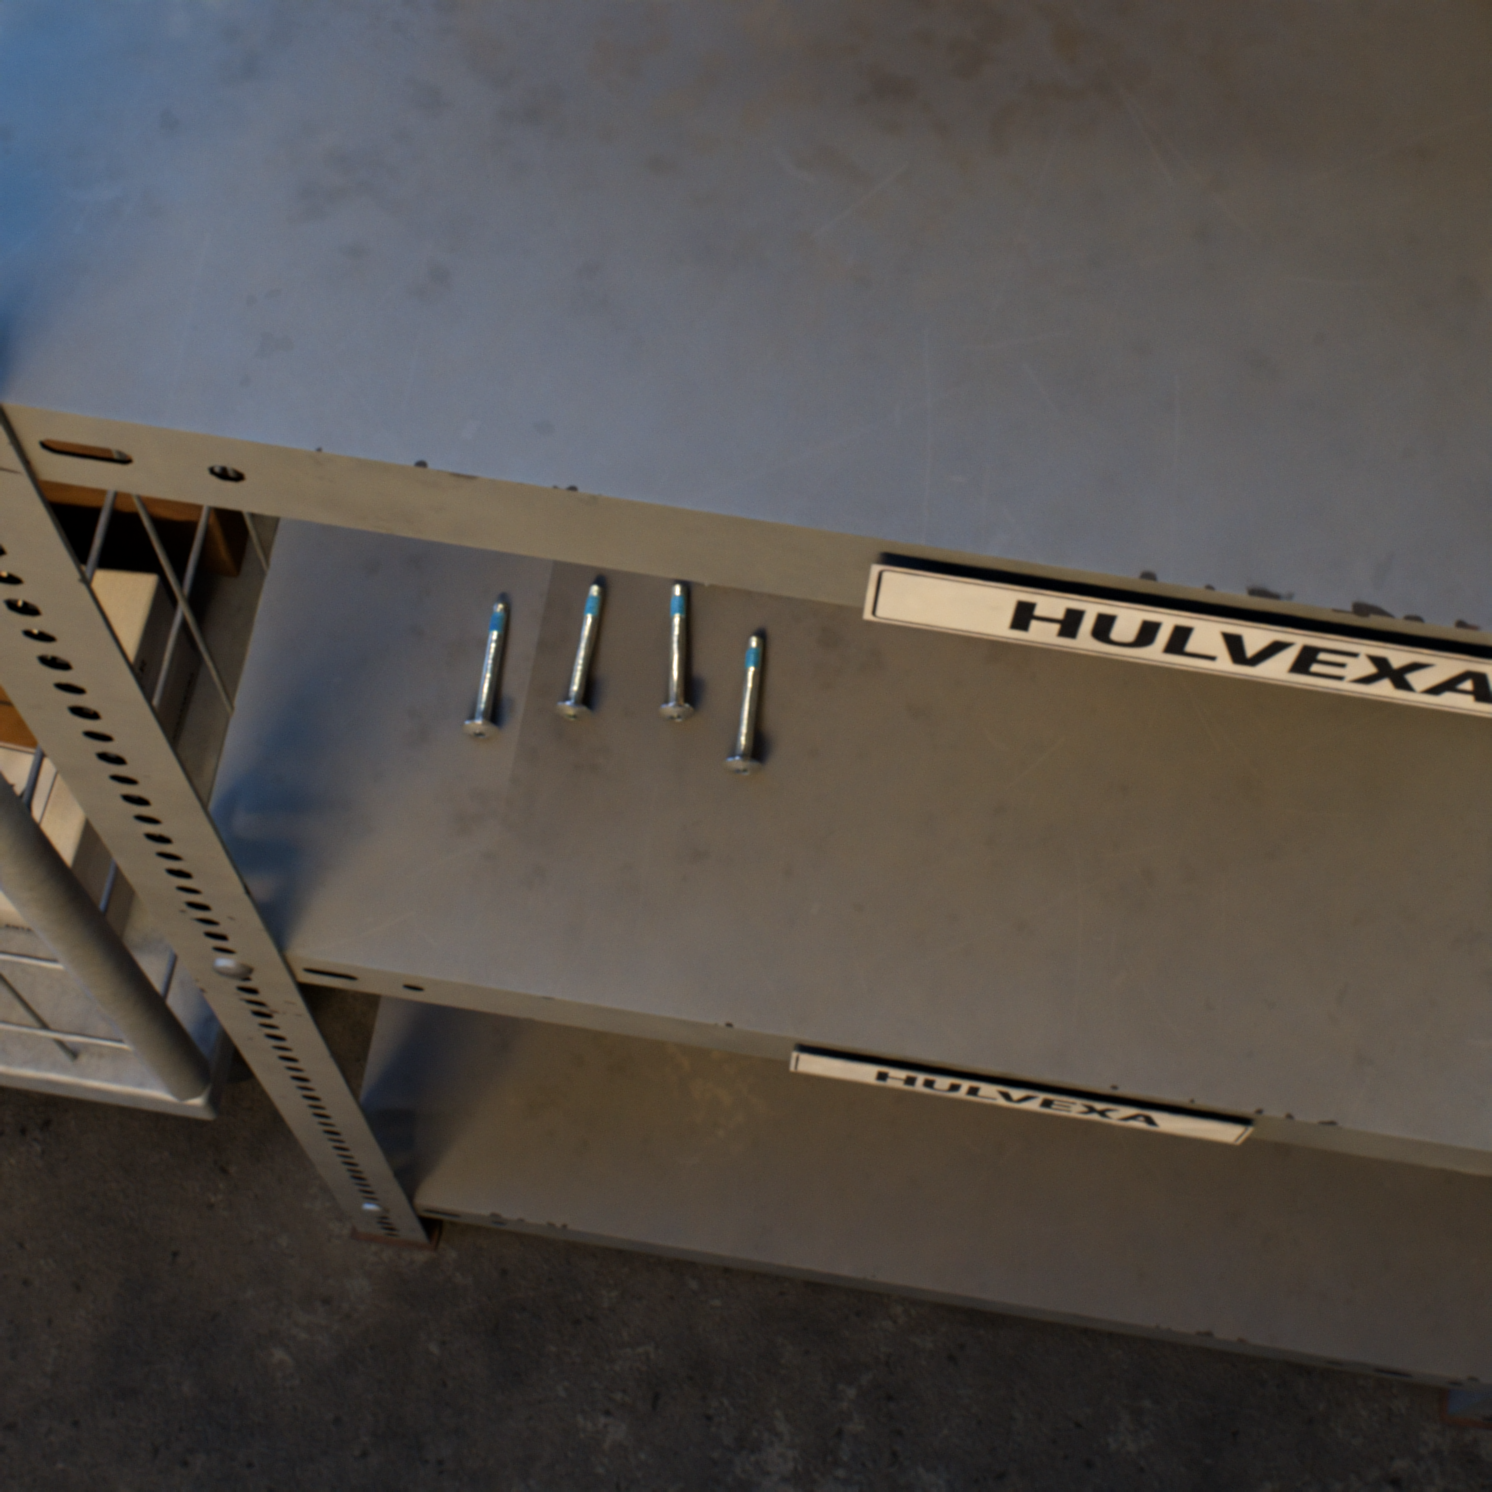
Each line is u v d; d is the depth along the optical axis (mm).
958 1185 1427
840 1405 1496
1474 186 590
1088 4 607
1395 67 601
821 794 990
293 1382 1495
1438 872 983
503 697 1003
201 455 570
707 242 580
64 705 733
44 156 586
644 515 562
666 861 979
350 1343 1504
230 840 979
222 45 598
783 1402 1496
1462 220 586
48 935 1076
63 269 575
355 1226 1509
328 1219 1531
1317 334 574
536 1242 1528
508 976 961
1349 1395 1503
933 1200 1423
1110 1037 956
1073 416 565
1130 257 581
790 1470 1481
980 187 587
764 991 960
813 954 966
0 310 571
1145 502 558
